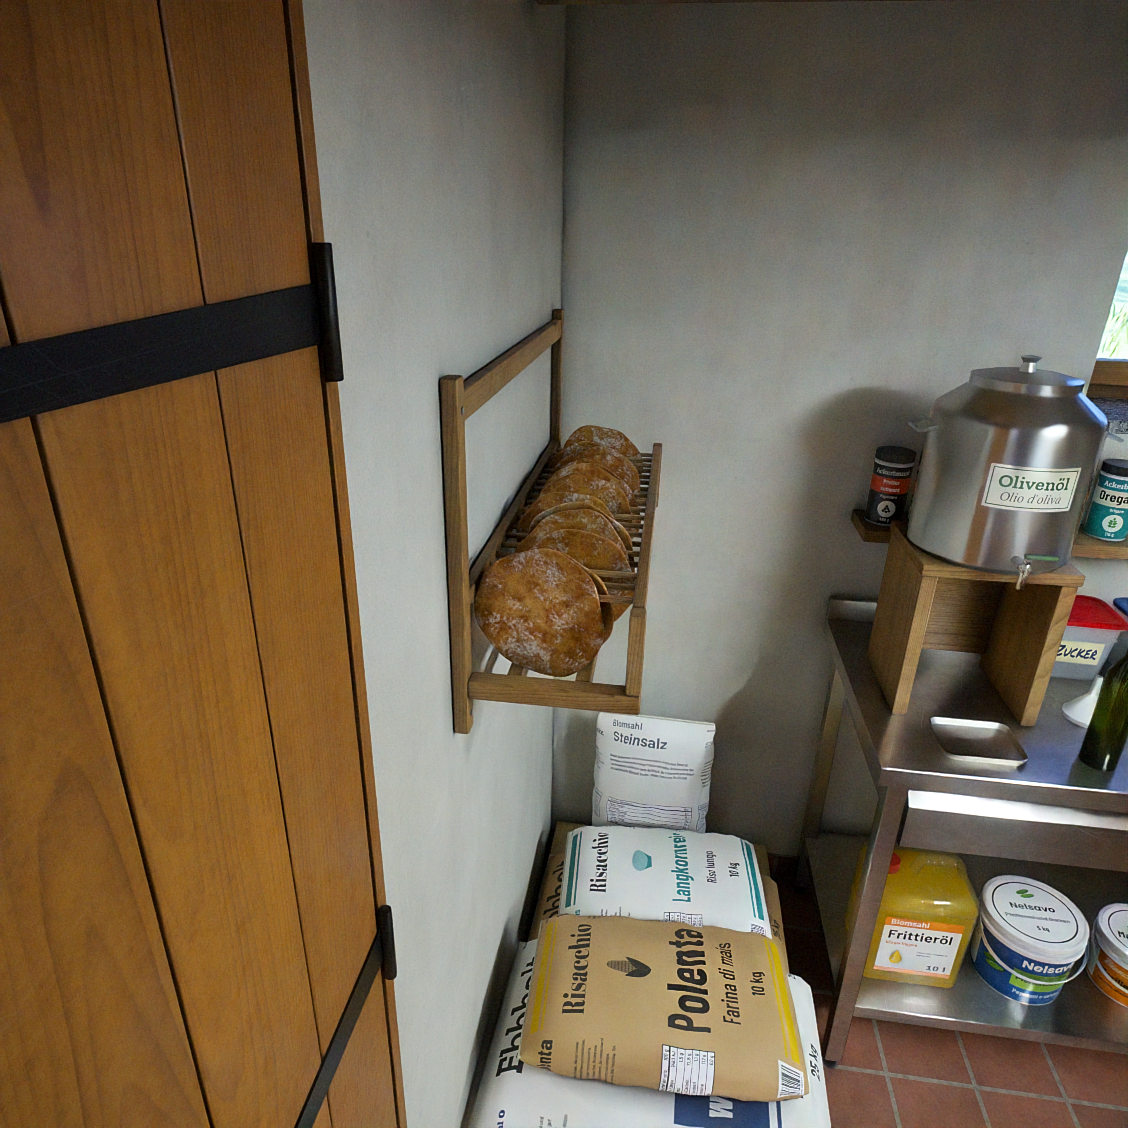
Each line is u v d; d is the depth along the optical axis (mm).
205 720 482
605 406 1915
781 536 1982
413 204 783
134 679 412
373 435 722
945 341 1750
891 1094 1798
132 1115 439
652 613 2119
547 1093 1359
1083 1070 1860
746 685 2166
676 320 1813
